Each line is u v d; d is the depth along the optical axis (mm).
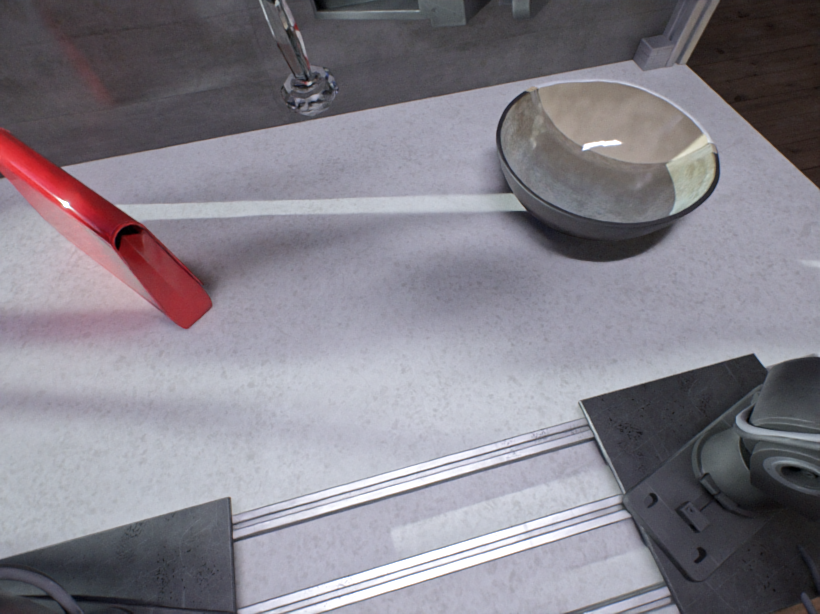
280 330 479
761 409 273
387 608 345
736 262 507
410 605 346
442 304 489
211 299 503
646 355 450
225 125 641
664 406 395
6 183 615
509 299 490
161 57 544
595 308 481
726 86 1927
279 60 583
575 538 366
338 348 465
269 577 358
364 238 543
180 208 579
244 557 366
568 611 340
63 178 391
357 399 435
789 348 449
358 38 585
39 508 391
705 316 471
